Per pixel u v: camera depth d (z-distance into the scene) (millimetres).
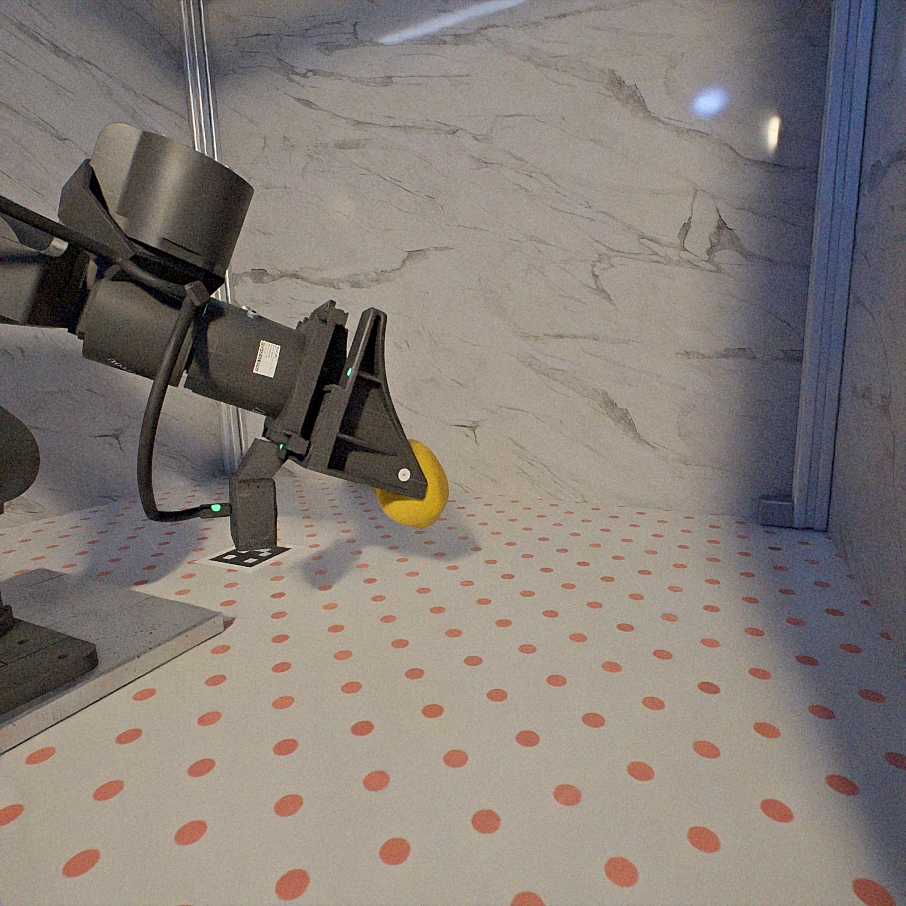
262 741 260
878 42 449
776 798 219
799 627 355
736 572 447
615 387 637
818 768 234
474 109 655
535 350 671
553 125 619
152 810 221
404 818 214
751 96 535
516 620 374
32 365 645
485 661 324
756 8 522
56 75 652
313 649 343
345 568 478
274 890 186
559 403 669
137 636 335
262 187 811
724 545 512
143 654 316
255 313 311
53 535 597
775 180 537
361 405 327
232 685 306
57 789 233
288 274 817
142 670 316
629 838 202
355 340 317
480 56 642
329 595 423
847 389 489
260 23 766
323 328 310
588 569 462
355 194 745
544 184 634
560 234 635
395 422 334
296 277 811
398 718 274
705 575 443
